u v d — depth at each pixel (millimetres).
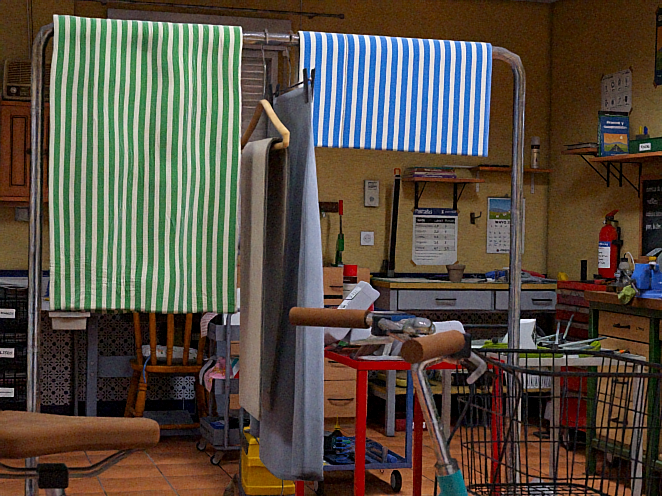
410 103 2444
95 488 5693
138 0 7506
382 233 7951
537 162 8067
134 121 2307
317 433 2199
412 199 8000
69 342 7293
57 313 6710
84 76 2272
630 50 7243
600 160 7002
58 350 7278
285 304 2335
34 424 1678
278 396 2366
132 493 5605
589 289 6633
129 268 2317
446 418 4446
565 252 7996
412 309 7277
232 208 2348
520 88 2517
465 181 7838
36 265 2269
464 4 8066
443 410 4447
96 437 1712
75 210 2279
